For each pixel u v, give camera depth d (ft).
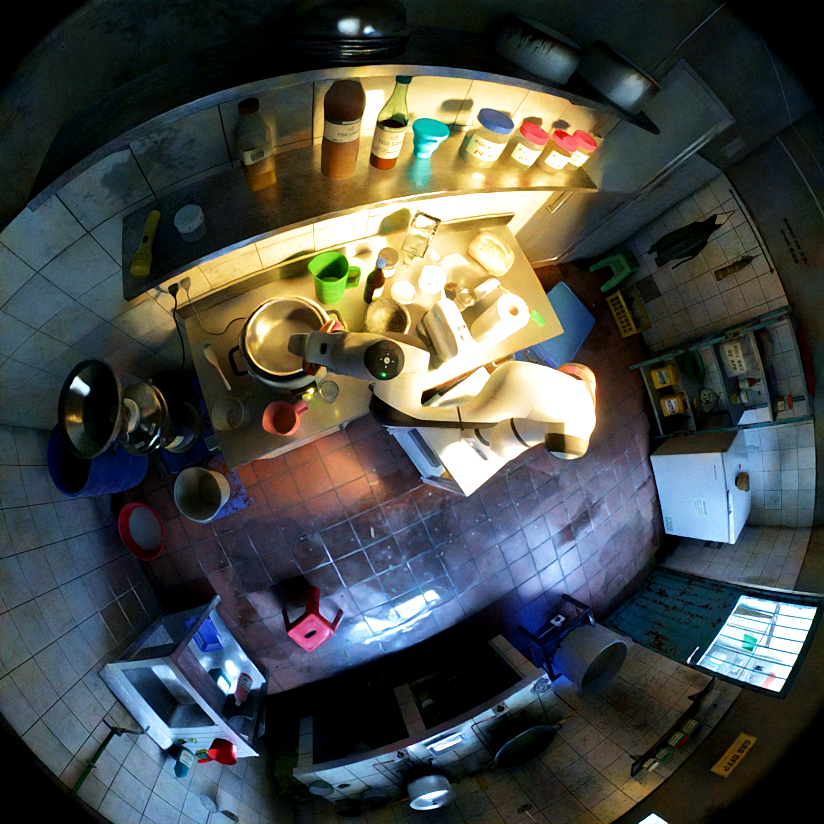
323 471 6.022
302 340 2.143
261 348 3.319
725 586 4.784
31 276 1.226
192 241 1.677
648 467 7.892
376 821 2.580
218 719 2.648
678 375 7.086
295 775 3.022
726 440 5.563
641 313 8.232
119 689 2.167
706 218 4.763
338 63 0.839
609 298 8.141
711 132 2.207
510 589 6.494
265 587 5.441
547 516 6.915
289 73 0.782
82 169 0.591
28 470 2.566
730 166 3.251
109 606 3.246
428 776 3.160
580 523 7.102
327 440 6.118
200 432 4.591
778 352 4.125
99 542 3.843
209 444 3.935
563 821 1.502
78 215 1.212
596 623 6.824
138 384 3.233
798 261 2.688
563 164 2.327
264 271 3.365
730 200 3.816
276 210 1.840
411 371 1.984
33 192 0.467
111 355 3.097
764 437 5.037
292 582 5.576
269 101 1.382
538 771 3.082
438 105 1.939
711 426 6.888
